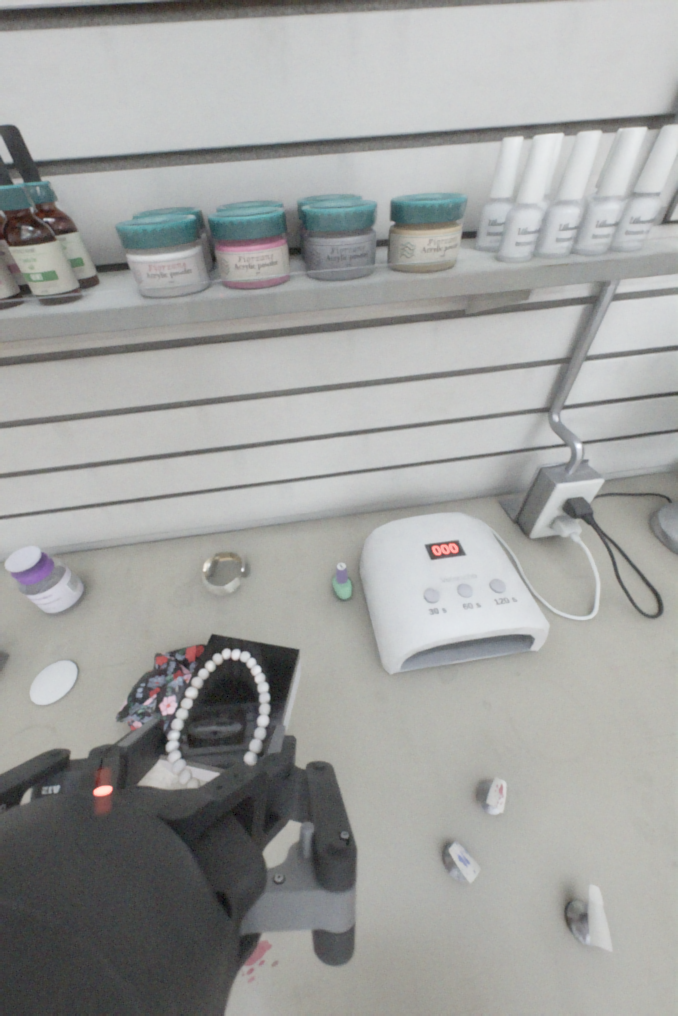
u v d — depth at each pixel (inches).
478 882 12.91
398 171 13.54
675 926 11.96
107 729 17.06
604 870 12.95
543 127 13.60
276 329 17.31
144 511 23.51
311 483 23.74
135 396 18.16
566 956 11.65
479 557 18.47
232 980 3.33
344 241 10.67
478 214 14.79
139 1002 2.18
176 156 12.85
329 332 17.27
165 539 25.58
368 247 11.06
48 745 16.72
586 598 20.50
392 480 24.53
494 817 14.12
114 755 6.10
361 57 11.51
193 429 19.87
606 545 19.10
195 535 25.70
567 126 13.67
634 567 21.61
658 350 20.86
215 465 21.73
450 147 13.27
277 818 5.86
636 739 15.66
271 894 3.89
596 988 11.18
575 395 21.67
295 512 25.43
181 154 12.83
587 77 12.49
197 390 18.37
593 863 13.09
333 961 3.81
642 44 12.12
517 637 18.80
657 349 20.81
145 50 10.86
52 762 5.78
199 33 10.78
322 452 22.11
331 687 17.85
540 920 12.21
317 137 12.63
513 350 19.14
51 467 20.91
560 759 15.31
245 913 3.61
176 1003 2.38
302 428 20.74
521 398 21.30
